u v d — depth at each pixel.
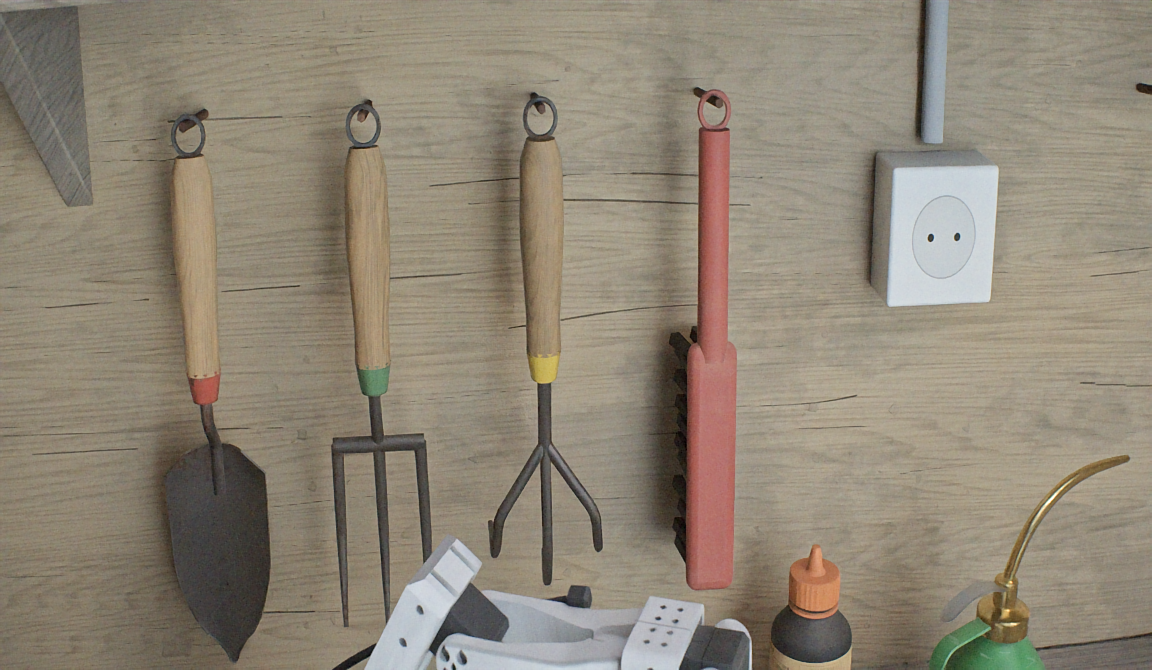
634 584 1.063
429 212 0.972
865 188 0.994
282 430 1.006
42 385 0.982
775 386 1.029
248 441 1.007
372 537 1.035
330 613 1.049
